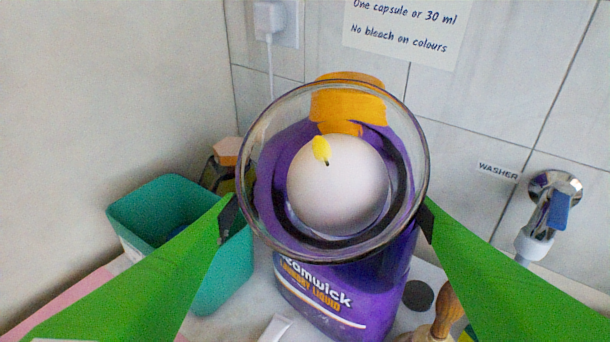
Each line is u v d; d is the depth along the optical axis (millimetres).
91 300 80
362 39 436
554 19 314
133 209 468
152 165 550
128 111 484
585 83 324
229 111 647
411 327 416
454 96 405
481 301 89
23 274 443
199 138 610
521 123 376
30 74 373
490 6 339
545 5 313
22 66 364
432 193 489
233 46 575
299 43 496
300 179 157
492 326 83
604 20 294
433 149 455
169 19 483
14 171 394
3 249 413
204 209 492
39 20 361
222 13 553
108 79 445
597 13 294
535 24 325
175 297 94
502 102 377
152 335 81
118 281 88
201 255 115
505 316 77
